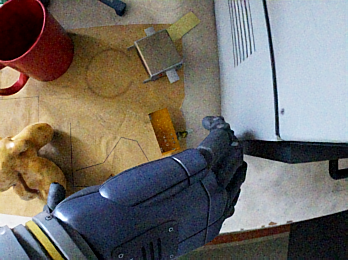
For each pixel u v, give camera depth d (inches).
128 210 4.38
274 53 6.00
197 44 12.37
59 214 4.02
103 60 11.97
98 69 11.94
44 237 3.45
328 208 12.51
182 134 11.40
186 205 4.91
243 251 42.64
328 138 3.99
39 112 11.65
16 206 11.32
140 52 10.94
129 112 11.96
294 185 12.40
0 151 8.45
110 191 4.46
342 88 3.49
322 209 12.48
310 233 43.85
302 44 4.63
